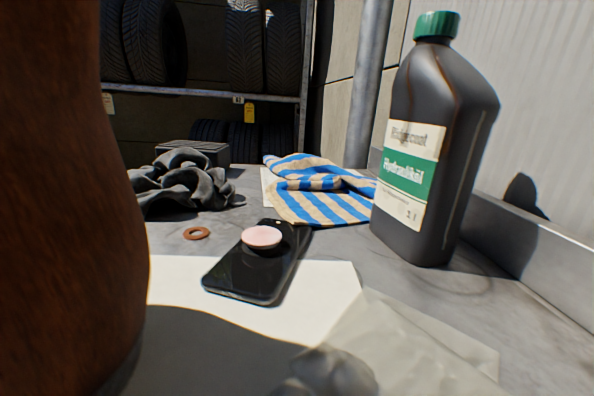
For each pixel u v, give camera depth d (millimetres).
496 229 274
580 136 236
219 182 388
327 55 1460
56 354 87
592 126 226
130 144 2280
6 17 70
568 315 207
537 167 272
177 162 421
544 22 269
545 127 267
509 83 308
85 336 95
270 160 553
